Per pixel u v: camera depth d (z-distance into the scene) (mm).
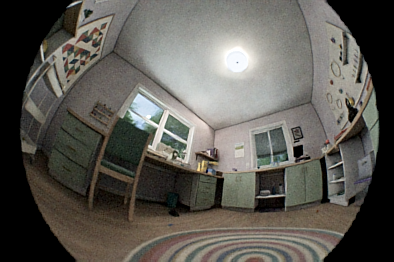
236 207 1547
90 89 1000
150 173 1638
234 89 2095
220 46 1341
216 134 3591
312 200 656
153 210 1035
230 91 2165
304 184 915
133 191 698
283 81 1562
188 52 1512
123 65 1550
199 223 909
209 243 466
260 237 451
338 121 565
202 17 927
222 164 2869
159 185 1692
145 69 1855
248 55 1367
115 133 723
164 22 997
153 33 1160
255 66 1511
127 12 621
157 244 350
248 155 2470
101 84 1176
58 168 240
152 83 2109
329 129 956
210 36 1209
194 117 3008
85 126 594
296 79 1383
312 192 730
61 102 523
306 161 1053
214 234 634
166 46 1411
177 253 304
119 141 742
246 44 1202
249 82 1852
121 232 317
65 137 382
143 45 1350
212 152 2913
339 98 465
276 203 1406
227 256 284
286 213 848
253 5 568
